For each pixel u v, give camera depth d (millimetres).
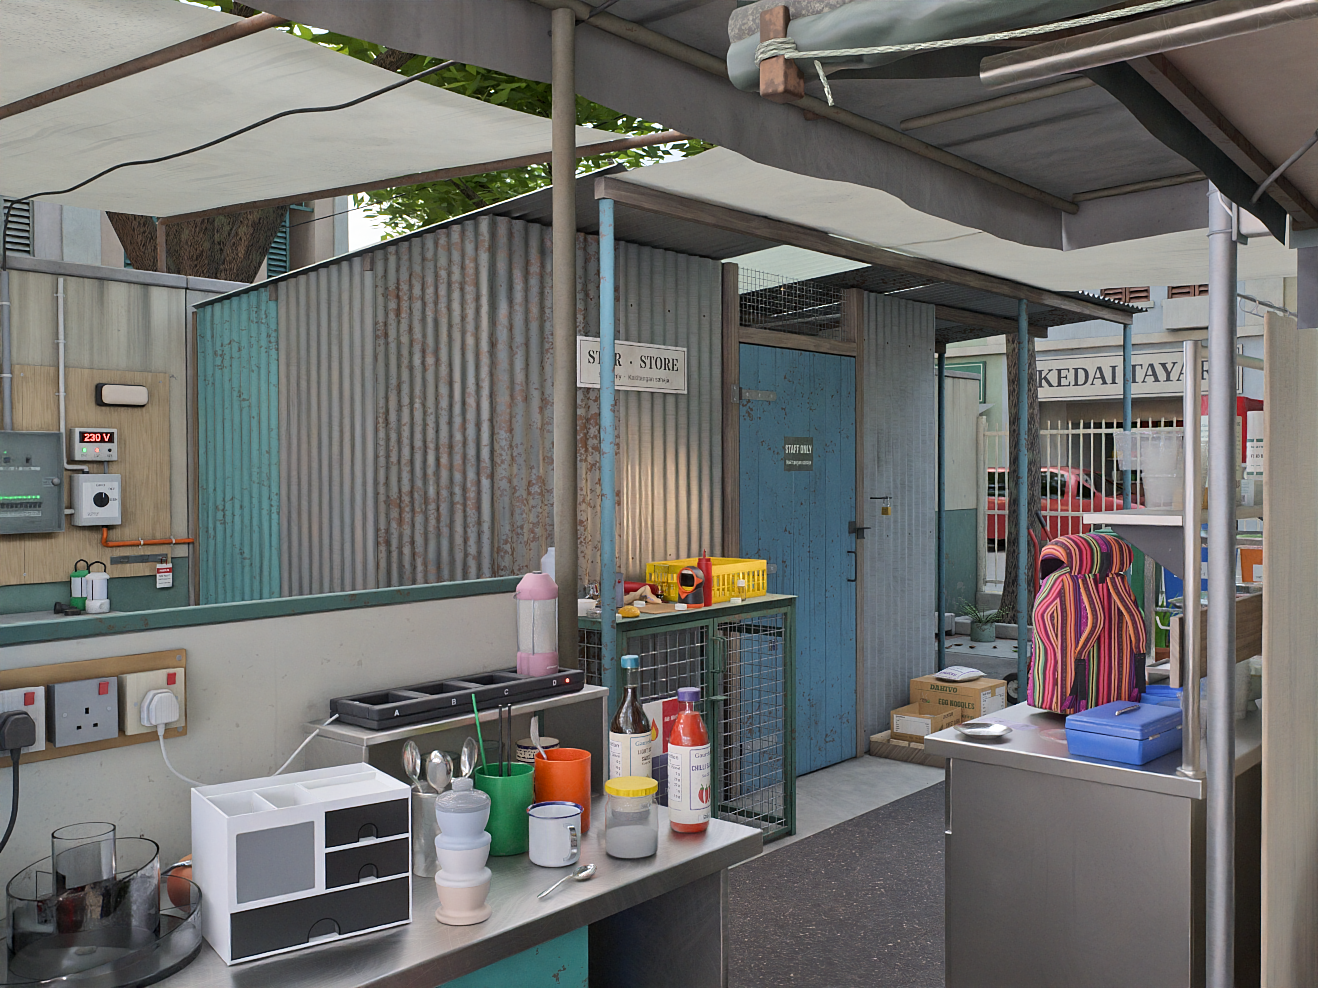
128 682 1704
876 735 6109
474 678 2165
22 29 2762
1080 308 6800
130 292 5428
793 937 3744
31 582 5101
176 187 4710
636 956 2153
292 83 3153
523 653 2198
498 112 3328
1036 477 10454
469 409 4325
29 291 5102
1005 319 7305
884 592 6291
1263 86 1482
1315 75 1442
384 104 3305
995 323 7203
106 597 5068
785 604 4722
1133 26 847
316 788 1639
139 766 1759
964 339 8187
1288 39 1351
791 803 4755
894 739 6016
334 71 3026
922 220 4508
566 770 1985
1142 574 10013
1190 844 2376
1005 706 6291
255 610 1890
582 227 4575
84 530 5265
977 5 742
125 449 5399
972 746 2645
